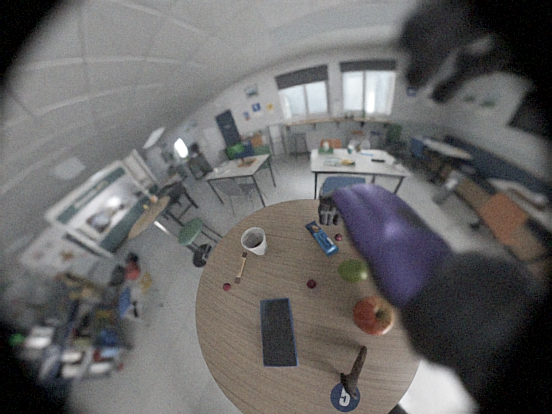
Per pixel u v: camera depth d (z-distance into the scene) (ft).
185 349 2.087
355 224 0.328
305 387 0.261
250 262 1.054
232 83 7.066
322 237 0.973
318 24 1.765
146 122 5.810
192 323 2.842
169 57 1.913
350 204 0.384
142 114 4.458
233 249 1.213
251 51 3.411
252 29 1.961
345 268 0.643
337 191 0.480
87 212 5.458
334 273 0.771
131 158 10.329
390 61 2.643
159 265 5.324
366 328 0.343
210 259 1.178
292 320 0.597
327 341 0.442
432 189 3.608
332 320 0.532
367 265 0.251
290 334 0.522
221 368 0.398
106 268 6.351
